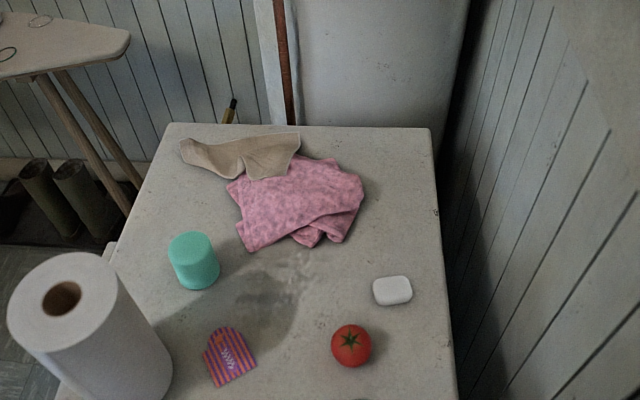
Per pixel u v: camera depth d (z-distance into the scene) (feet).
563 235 2.032
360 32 3.098
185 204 3.041
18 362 5.306
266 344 2.415
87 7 5.009
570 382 1.932
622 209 1.568
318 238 2.800
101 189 6.972
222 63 5.395
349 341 2.266
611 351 1.594
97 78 5.693
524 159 2.566
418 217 2.895
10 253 6.303
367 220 2.896
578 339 1.849
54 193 5.816
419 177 3.107
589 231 1.799
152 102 5.894
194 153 3.224
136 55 5.407
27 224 6.600
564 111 2.060
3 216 6.305
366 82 3.380
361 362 2.243
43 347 1.639
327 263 2.709
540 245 2.286
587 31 1.852
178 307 2.570
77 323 1.695
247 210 2.883
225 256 2.770
